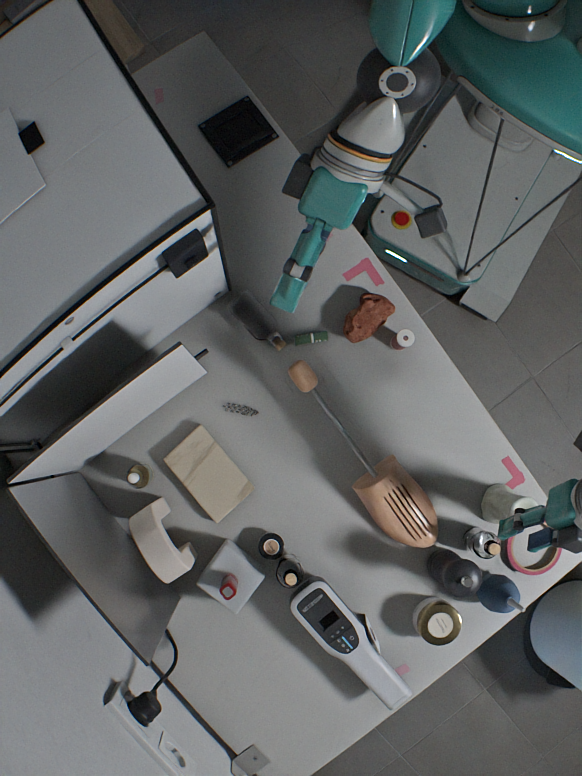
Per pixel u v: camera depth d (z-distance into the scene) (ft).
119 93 1.736
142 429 3.073
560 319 6.247
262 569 3.170
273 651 3.326
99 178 1.760
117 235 1.803
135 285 2.048
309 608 3.177
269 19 5.227
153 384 2.430
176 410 3.114
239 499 3.169
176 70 2.909
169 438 3.115
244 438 3.217
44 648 2.220
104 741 2.186
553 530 3.090
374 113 1.692
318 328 3.271
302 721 3.389
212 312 3.122
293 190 1.899
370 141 1.758
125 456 3.059
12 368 1.776
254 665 3.304
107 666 2.698
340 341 3.305
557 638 5.746
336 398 3.323
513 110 2.903
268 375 3.224
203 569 3.205
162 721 2.853
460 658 3.591
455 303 5.975
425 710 6.182
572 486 2.757
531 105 2.847
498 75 2.780
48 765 1.699
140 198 1.810
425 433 3.454
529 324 6.171
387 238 5.056
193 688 3.224
